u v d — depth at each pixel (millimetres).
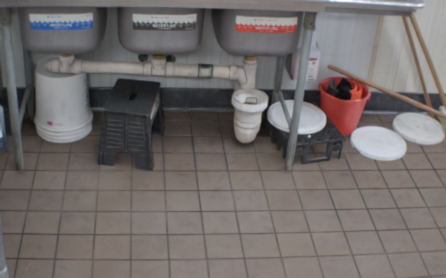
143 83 3366
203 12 2907
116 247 2788
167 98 3715
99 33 2903
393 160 3491
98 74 3604
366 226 3016
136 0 2704
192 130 3602
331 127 3493
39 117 3392
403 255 2860
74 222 2899
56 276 2612
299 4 2785
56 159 3287
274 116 3509
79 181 3151
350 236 2950
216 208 3057
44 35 2826
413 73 3795
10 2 2646
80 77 3298
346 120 3589
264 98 3370
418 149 3601
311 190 3222
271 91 3757
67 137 3405
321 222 3021
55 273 2626
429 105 3829
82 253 2739
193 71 3245
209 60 3626
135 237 2850
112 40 3503
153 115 3254
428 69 3789
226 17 2900
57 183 3124
